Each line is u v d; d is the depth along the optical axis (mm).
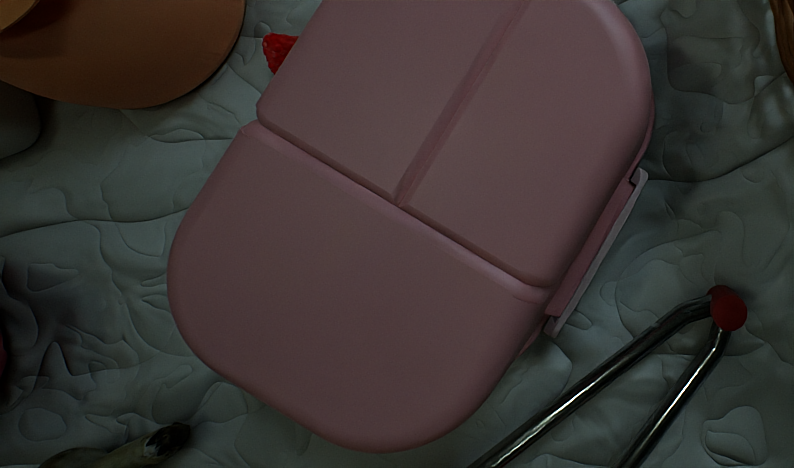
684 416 201
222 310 124
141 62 182
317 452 197
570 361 203
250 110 209
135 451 184
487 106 127
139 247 205
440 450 198
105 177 207
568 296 172
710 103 208
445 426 124
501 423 200
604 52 128
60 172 207
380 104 127
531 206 126
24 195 206
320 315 124
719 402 201
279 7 212
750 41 208
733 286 201
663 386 202
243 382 123
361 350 123
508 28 130
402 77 128
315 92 127
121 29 173
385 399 122
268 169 126
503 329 124
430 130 127
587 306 204
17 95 202
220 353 123
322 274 124
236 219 125
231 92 209
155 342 203
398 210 127
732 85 208
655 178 207
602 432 201
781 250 201
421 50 128
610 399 202
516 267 125
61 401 201
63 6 163
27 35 162
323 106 127
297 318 124
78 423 200
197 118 209
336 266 124
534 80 128
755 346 201
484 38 128
